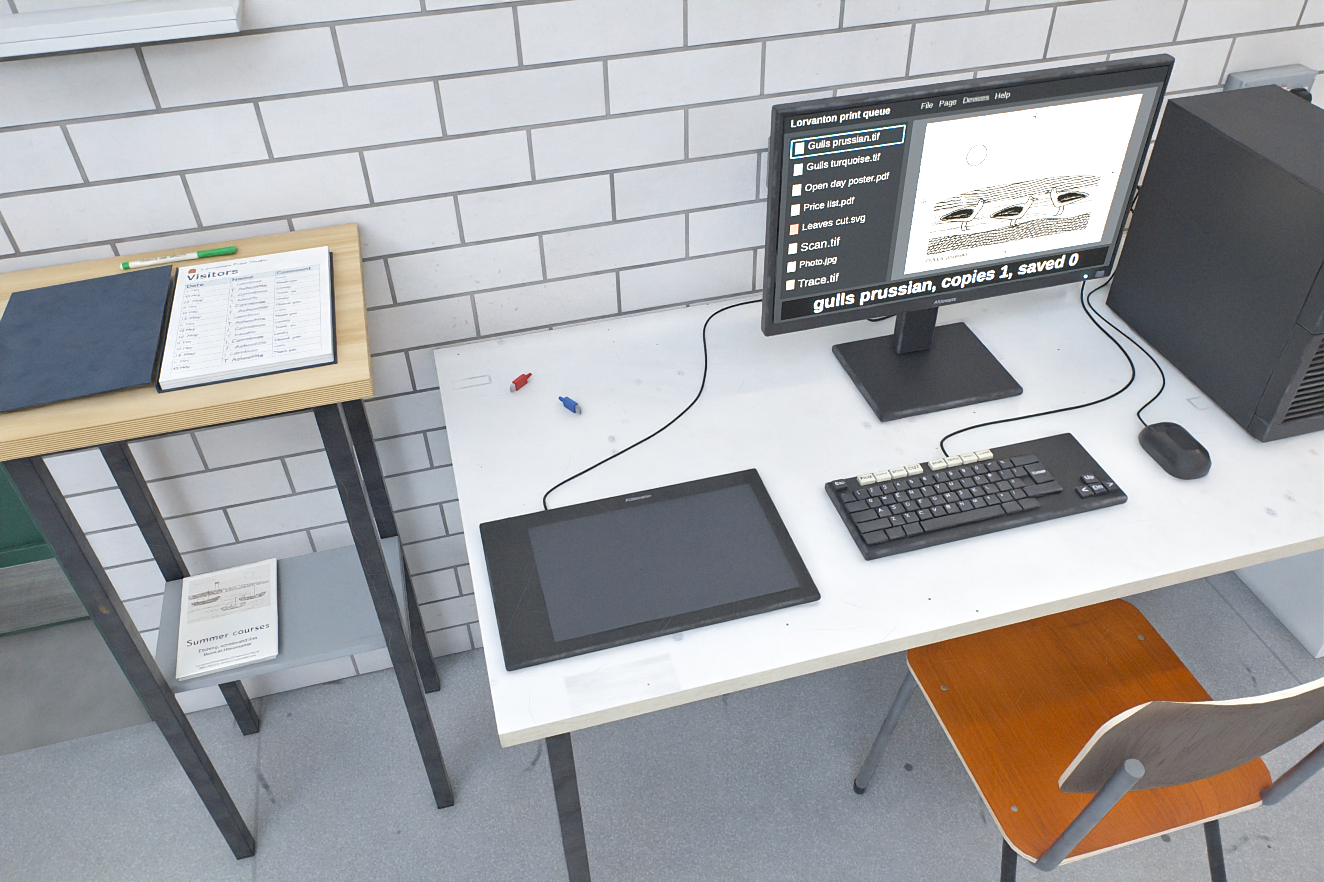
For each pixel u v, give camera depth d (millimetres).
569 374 1581
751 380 1559
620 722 1985
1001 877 1412
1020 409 1492
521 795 1870
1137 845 1773
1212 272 1439
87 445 1140
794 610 1213
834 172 1271
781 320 1395
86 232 1384
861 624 1195
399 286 1559
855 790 1856
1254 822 1800
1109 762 1120
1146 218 1550
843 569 1261
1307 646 2077
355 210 1465
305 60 1321
